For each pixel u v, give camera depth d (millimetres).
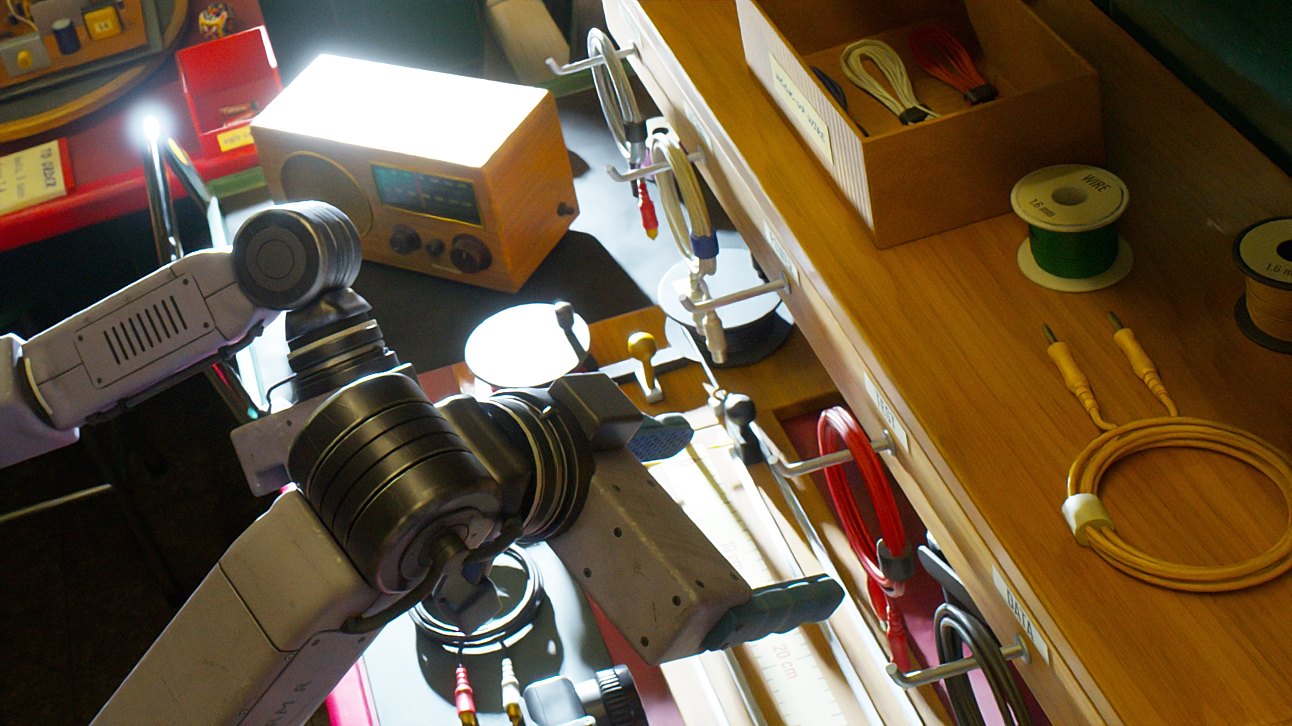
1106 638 834
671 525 879
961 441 949
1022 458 930
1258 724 782
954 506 951
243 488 2852
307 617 829
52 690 2616
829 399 1504
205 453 2940
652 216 1466
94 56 2279
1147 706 801
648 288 1787
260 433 1208
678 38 1317
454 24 2905
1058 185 1025
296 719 879
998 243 1061
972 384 978
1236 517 869
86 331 1341
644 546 861
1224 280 993
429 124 1830
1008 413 956
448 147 1790
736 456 1460
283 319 1891
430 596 1449
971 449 943
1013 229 1068
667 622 849
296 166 1912
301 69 2910
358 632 843
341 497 825
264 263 1279
